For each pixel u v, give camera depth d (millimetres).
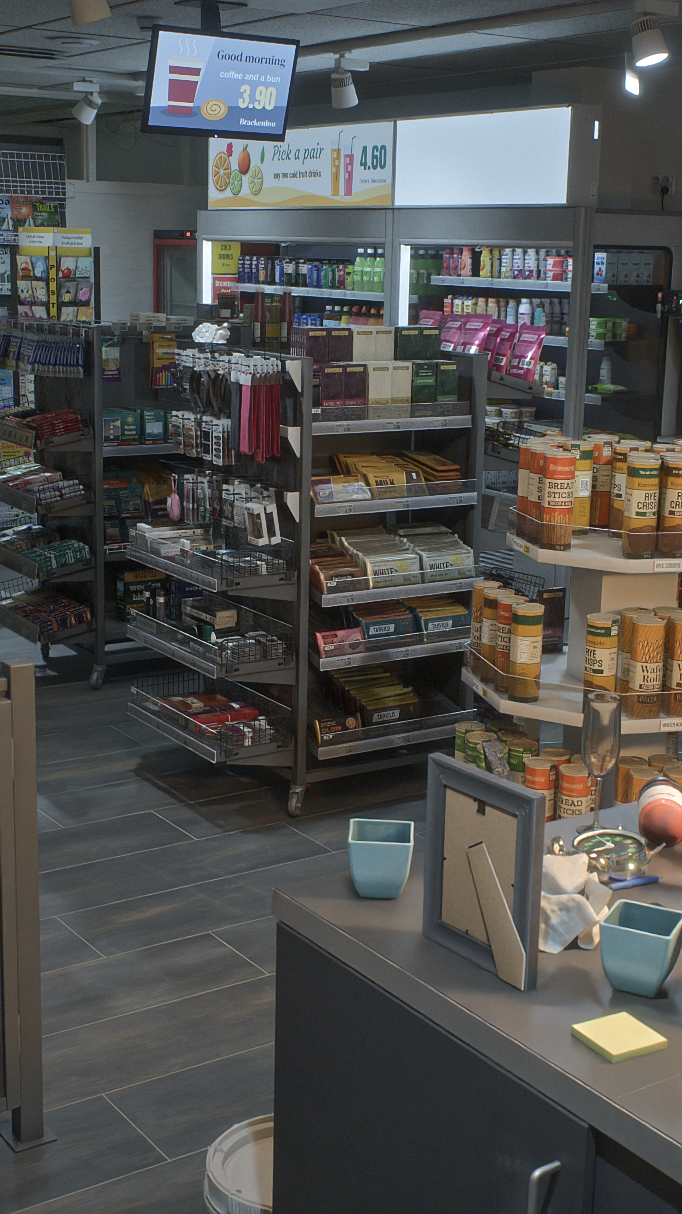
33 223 9652
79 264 8496
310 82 8794
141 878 4626
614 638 3764
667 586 4004
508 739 4069
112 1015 3807
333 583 4969
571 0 5702
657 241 7086
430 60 7635
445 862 2028
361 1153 2100
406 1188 2020
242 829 5030
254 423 4854
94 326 6521
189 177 10273
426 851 2051
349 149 8129
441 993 1922
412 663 5672
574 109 6780
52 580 6371
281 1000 2230
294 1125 2238
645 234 7038
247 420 4836
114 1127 3329
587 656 3786
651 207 7955
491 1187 1871
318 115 10233
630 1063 1765
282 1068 2248
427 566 5188
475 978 1961
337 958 2109
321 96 9637
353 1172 2121
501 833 1935
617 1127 1683
